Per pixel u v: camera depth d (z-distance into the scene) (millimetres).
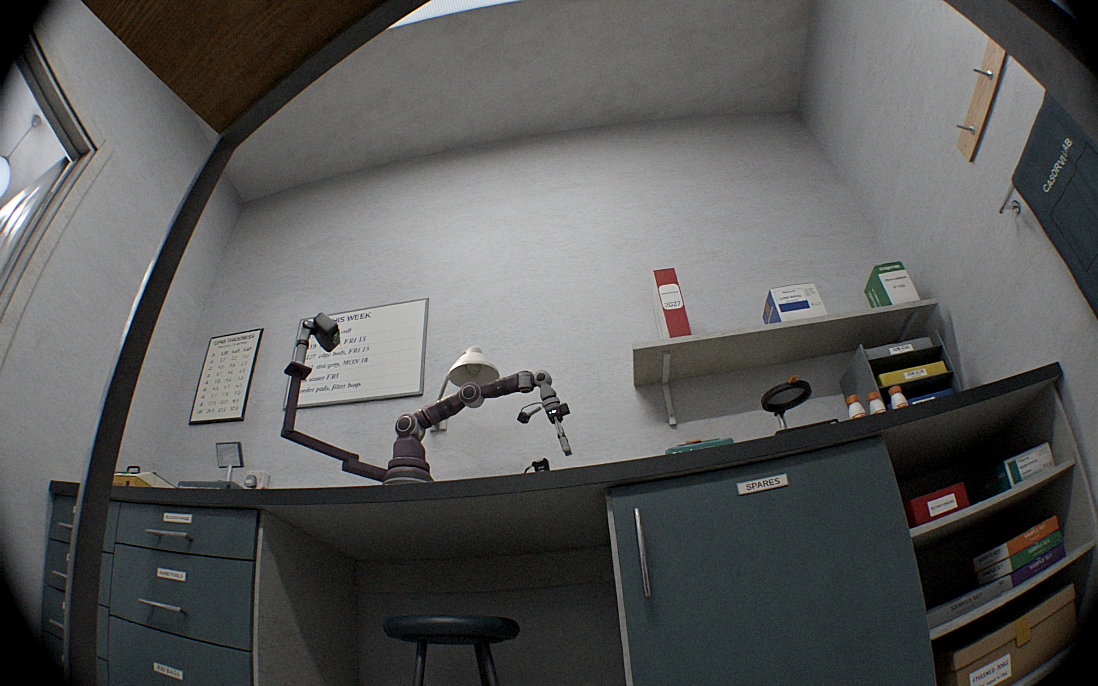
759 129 2507
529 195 2394
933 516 944
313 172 2680
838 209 2143
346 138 2540
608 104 2540
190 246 2230
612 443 1698
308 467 1767
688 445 1130
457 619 1022
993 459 1273
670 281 1754
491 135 2641
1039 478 883
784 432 1137
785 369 1757
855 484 968
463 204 2419
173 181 2085
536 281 2106
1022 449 1120
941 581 1219
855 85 1893
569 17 2139
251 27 403
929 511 953
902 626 779
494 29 2160
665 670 830
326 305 2187
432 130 2577
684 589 914
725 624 862
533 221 2295
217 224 2478
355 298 2185
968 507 903
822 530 930
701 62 2351
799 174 2291
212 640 908
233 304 2287
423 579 1475
